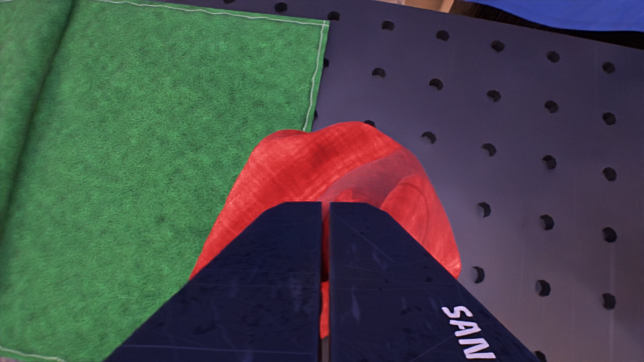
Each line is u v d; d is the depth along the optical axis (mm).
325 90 302
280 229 83
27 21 306
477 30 317
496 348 53
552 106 305
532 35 316
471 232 271
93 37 313
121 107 295
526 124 293
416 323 57
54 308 254
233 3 326
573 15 302
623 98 299
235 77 301
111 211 272
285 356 51
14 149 273
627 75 305
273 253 74
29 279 259
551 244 268
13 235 267
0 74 294
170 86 299
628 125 293
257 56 306
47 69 301
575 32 751
